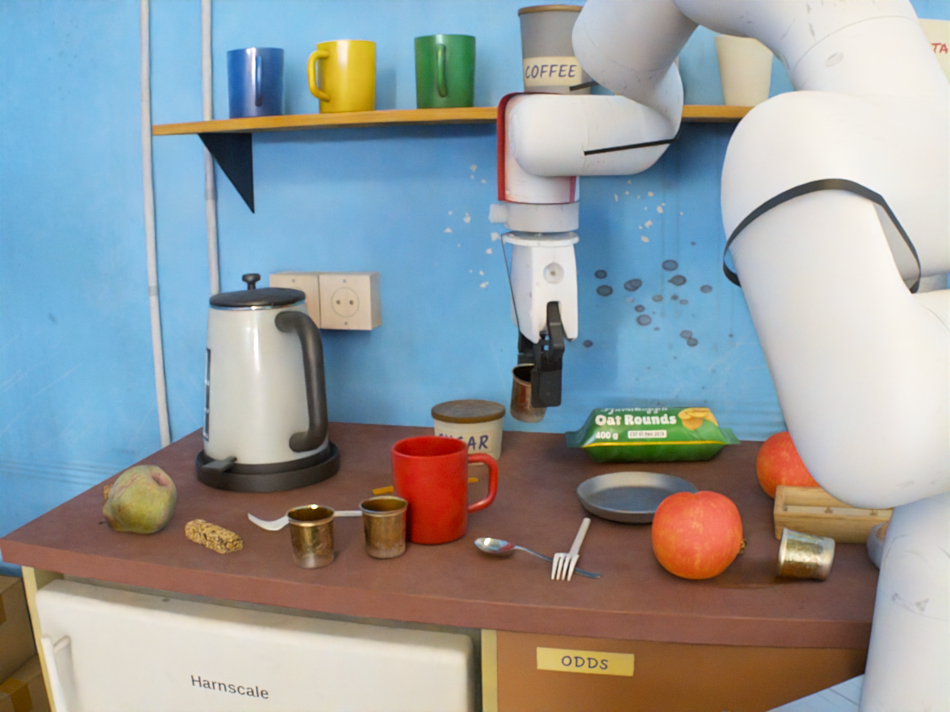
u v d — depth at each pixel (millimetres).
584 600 881
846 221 420
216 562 969
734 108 1095
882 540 895
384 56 1367
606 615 860
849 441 419
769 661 847
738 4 551
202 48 1406
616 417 1248
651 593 890
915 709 479
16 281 1582
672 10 702
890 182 437
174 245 1497
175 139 1464
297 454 1194
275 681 961
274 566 962
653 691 878
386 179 1401
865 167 429
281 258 1460
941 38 1186
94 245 1531
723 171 491
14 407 1632
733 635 838
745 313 1323
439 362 1435
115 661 1007
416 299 1425
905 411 400
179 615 983
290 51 1396
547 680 899
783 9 523
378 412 1471
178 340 1526
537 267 1009
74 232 1536
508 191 1023
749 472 1217
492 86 1342
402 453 1052
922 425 398
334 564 968
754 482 1179
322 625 967
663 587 901
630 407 1384
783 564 885
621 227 1339
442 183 1384
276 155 1431
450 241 1397
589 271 1361
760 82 1145
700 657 861
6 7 1492
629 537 1025
